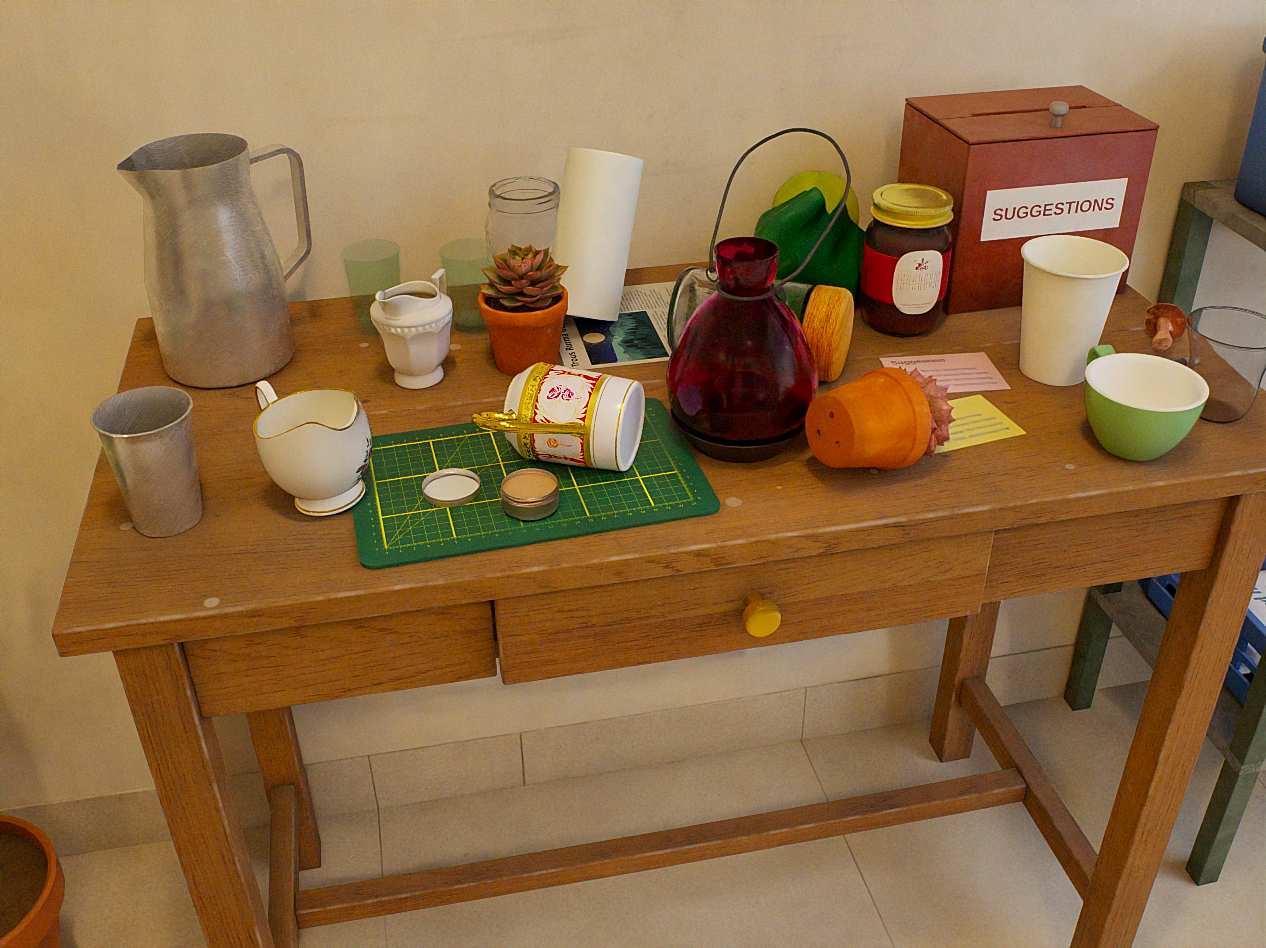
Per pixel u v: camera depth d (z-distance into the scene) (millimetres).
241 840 1045
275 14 1136
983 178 1149
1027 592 1054
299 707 1576
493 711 1647
